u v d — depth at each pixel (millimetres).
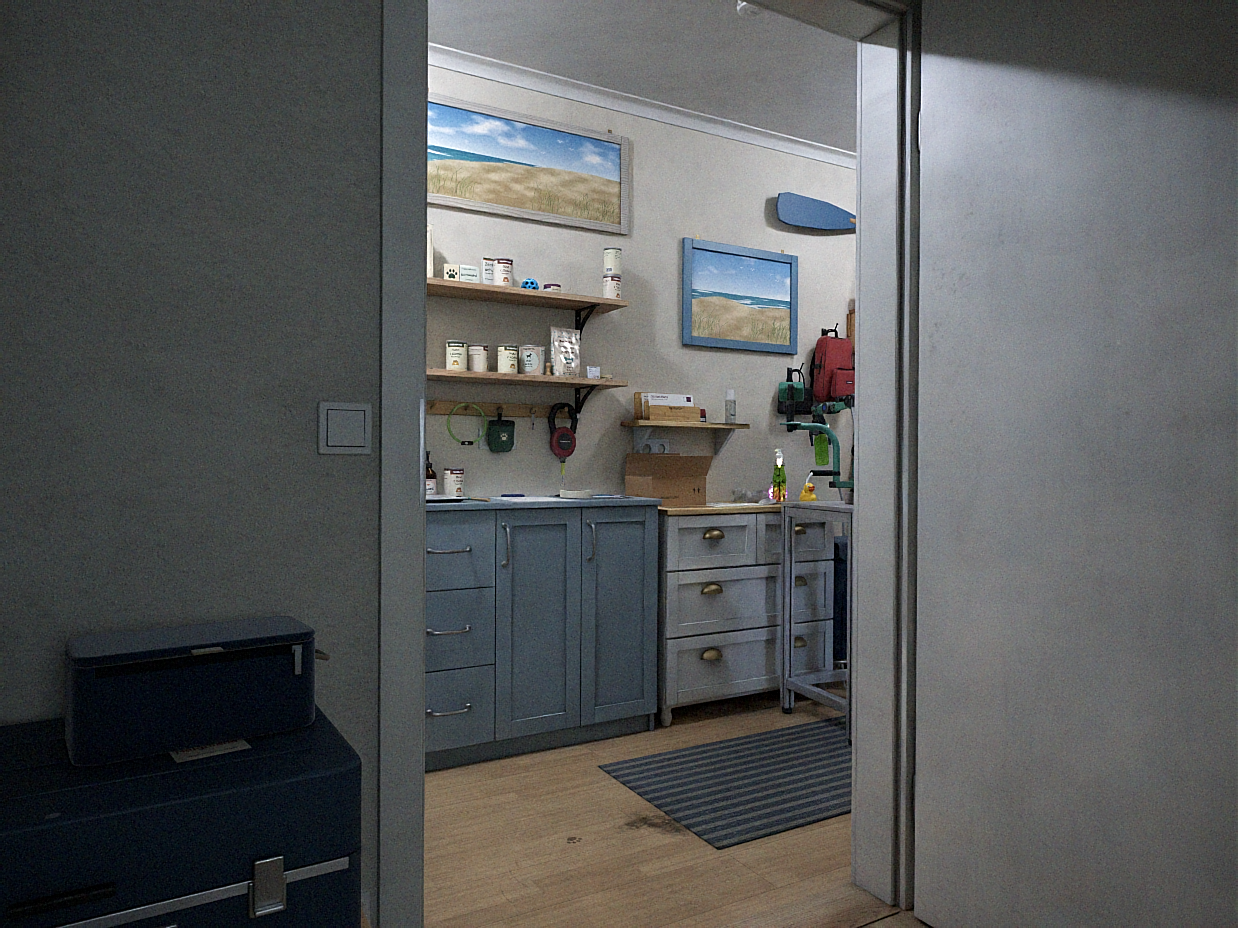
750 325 3745
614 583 2967
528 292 2999
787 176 3862
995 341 1641
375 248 1275
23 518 1057
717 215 3664
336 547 1249
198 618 1158
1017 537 1598
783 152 3849
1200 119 1322
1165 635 1366
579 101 3314
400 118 1276
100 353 1097
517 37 2921
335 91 1243
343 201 1250
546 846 2148
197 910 800
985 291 1660
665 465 3229
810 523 3438
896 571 1862
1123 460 1425
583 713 2900
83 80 1086
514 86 3181
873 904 1869
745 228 3742
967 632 1695
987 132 1657
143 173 1120
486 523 2716
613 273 3261
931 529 1773
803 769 2681
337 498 1250
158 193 1129
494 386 3150
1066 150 1515
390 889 1278
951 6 1732
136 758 891
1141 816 1398
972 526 1685
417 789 1298
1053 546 1535
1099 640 1460
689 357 3595
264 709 963
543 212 3222
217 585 1169
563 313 3292
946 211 1742
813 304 3948
